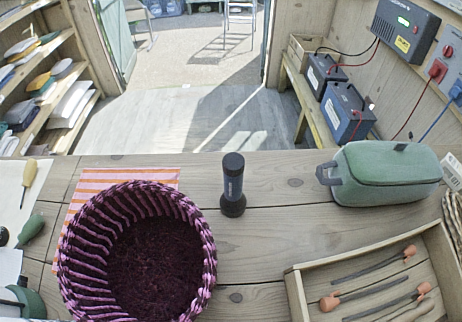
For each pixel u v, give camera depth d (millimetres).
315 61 1310
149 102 2044
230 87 2182
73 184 434
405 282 279
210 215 398
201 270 325
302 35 1659
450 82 557
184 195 274
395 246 328
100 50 1713
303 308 230
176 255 341
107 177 447
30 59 1067
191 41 3027
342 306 272
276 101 2032
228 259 344
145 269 321
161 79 2326
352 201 366
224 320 277
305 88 1450
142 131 1785
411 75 834
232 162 287
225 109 1953
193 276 318
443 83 594
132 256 339
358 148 362
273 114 1909
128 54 2304
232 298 301
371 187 329
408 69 849
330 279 305
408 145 363
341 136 1051
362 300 274
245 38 3077
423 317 226
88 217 265
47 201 404
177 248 349
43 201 406
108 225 316
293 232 373
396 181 316
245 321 276
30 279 279
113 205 302
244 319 278
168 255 340
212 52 2747
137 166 471
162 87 2218
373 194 342
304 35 1659
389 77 1009
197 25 3532
